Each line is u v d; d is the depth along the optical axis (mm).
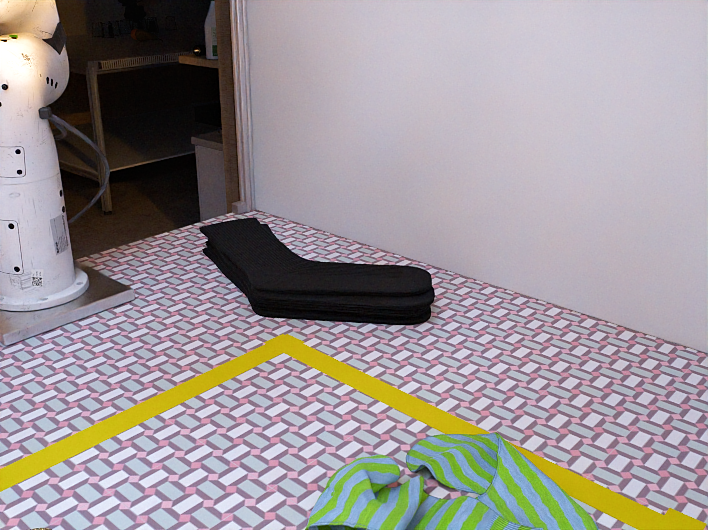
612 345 862
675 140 801
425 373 803
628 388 775
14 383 779
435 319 923
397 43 1012
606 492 623
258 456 668
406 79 1019
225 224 1122
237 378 792
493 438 681
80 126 5015
